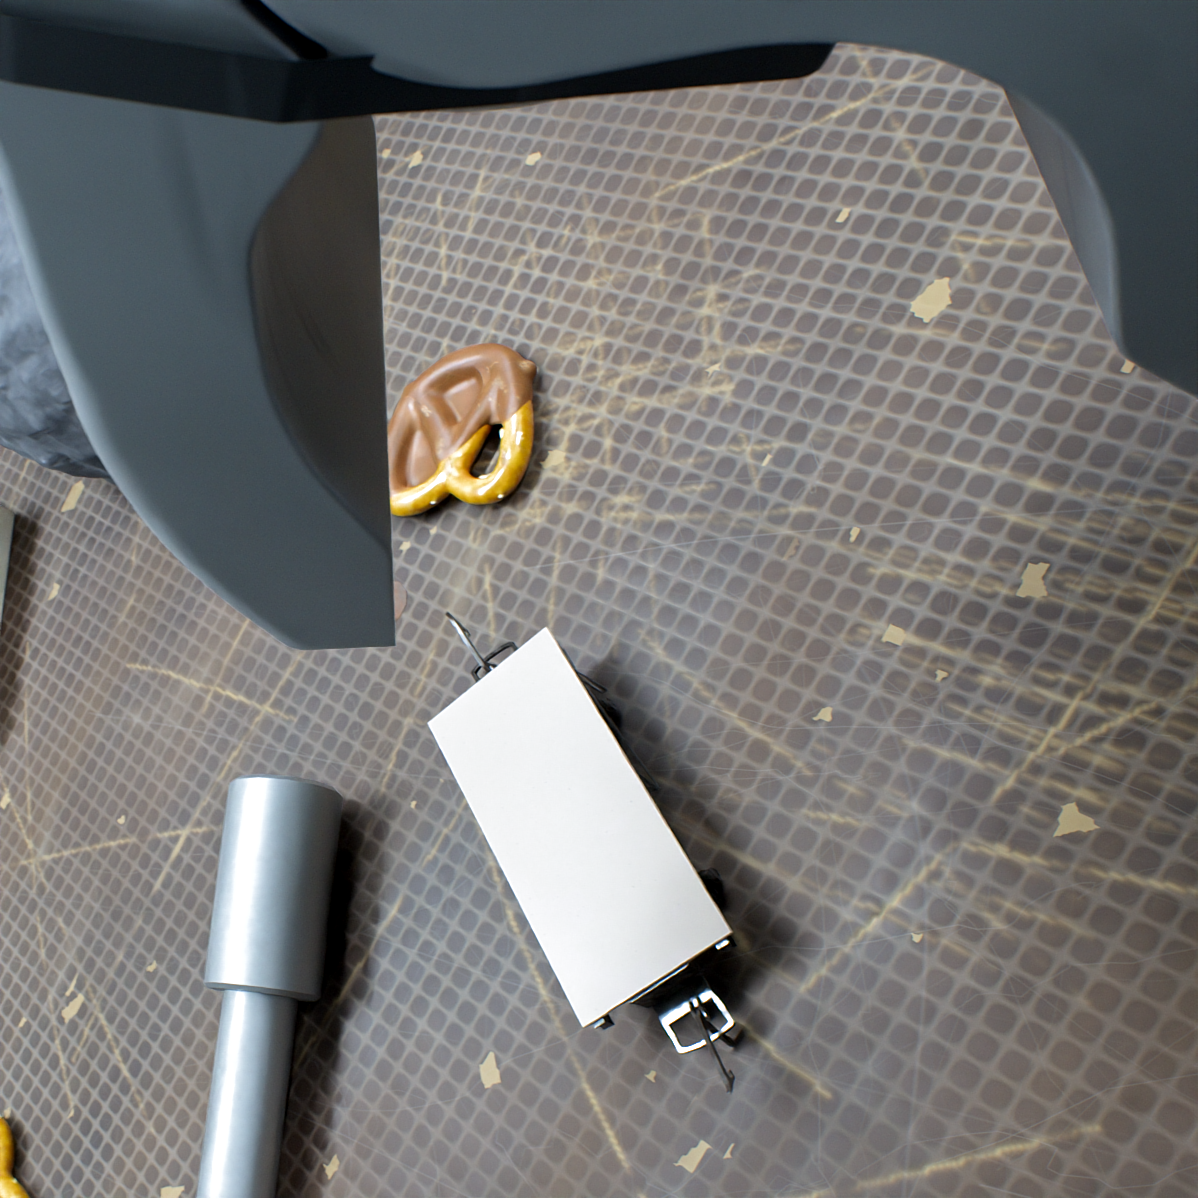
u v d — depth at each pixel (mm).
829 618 246
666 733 262
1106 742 212
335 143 159
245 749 335
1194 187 100
